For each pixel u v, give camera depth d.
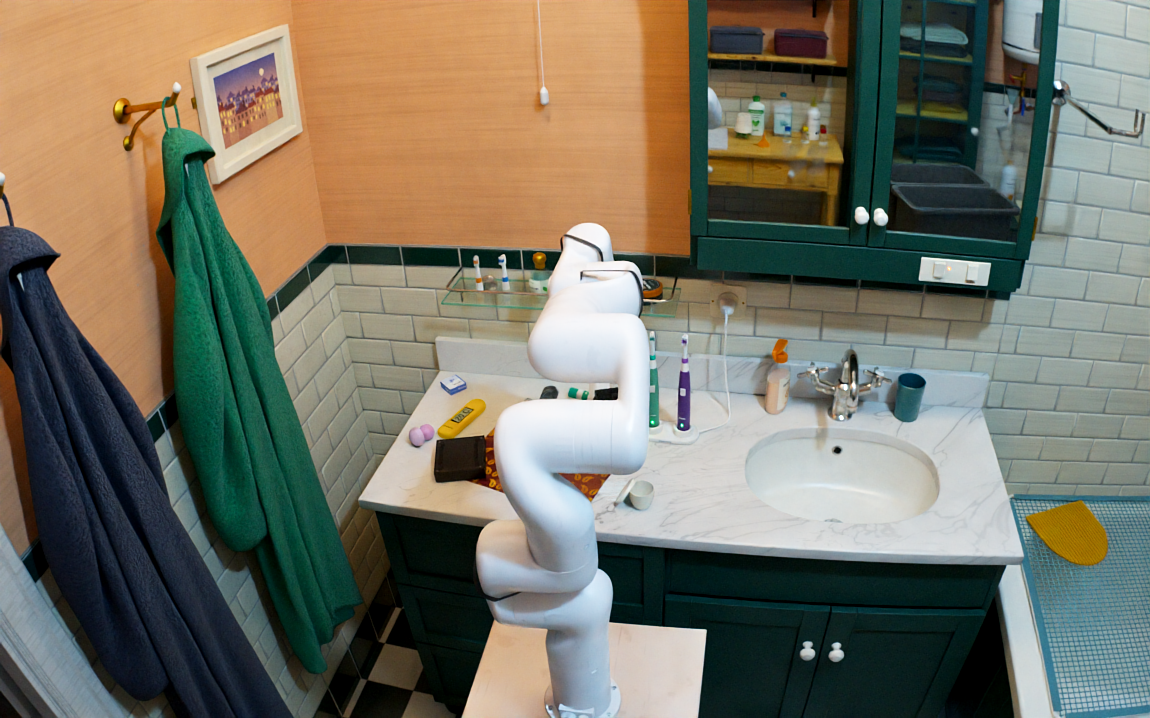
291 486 1.527
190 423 1.272
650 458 1.686
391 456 1.725
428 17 1.593
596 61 1.579
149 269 1.284
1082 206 1.481
